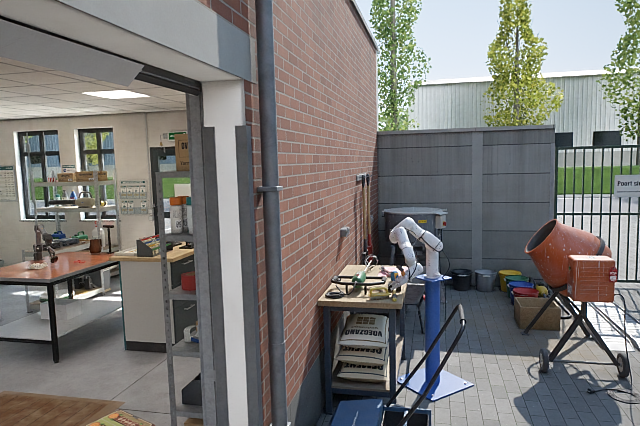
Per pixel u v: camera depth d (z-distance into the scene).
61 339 5.255
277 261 2.318
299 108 3.015
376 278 3.735
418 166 7.002
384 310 3.385
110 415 3.408
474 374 4.142
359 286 3.599
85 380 4.225
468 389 3.877
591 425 3.314
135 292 4.801
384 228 7.205
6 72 4.358
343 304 3.398
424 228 6.247
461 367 4.288
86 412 3.626
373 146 6.674
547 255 4.298
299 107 3.015
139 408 3.711
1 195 8.622
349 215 4.775
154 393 3.950
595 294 3.795
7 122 8.440
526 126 6.609
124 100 6.400
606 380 3.968
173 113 7.744
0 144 8.520
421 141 6.956
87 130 8.228
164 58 1.681
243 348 2.275
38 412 3.645
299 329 3.000
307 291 3.191
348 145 4.731
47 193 8.551
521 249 6.816
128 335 4.871
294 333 2.893
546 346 4.709
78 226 8.352
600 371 4.135
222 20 1.916
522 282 6.181
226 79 2.130
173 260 4.672
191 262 5.059
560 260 4.232
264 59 2.214
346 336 3.522
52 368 4.497
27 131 8.488
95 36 1.376
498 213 6.832
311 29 3.316
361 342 3.472
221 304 2.272
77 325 4.989
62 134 8.227
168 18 1.526
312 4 3.345
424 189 7.018
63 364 4.583
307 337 3.188
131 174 8.023
